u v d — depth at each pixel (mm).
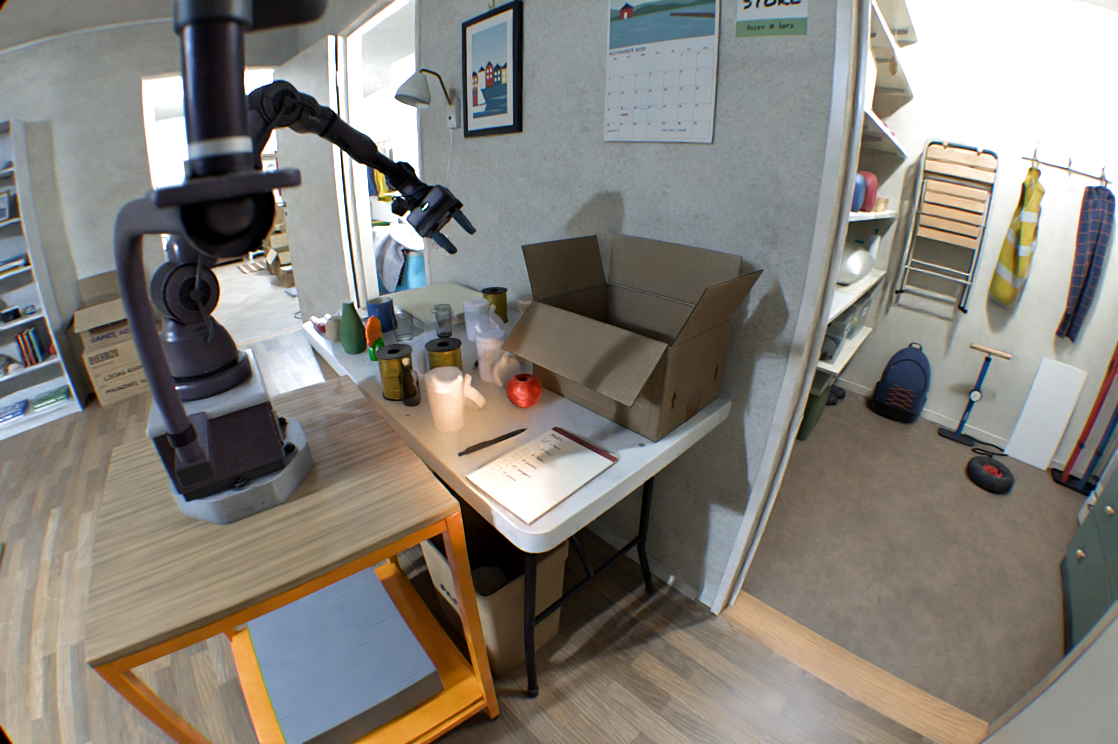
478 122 1340
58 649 768
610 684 1028
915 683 913
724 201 876
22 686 588
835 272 794
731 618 1202
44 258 1790
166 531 489
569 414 888
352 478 641
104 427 1913
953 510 1544
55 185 1719
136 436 1877
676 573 1316
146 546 457
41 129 1514
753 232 852
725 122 814
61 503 1329
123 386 2195
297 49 2559
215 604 405
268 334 3275
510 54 1143
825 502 1663
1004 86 1434
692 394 848
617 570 1393
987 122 1571
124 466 598
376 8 1675
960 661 936
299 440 647
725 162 845
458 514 614
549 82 1101
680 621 1207
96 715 653
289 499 585
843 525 1536
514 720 931
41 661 700
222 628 408
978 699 808
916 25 1628
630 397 702
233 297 4326
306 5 173
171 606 387
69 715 607
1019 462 1799
